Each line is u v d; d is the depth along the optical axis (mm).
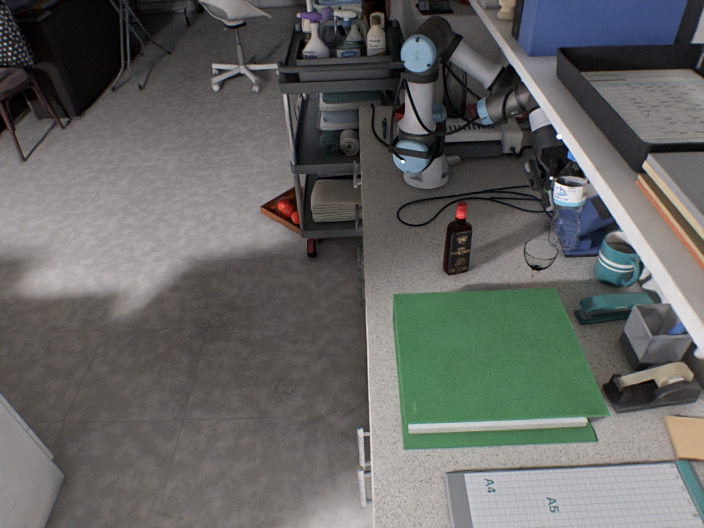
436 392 826
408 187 1423
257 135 3557
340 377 1997
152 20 5848
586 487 764
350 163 2194
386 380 941
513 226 1274
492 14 1077
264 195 2983
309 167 2204
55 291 2428
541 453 822
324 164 2196
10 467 1456
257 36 5223
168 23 5724
